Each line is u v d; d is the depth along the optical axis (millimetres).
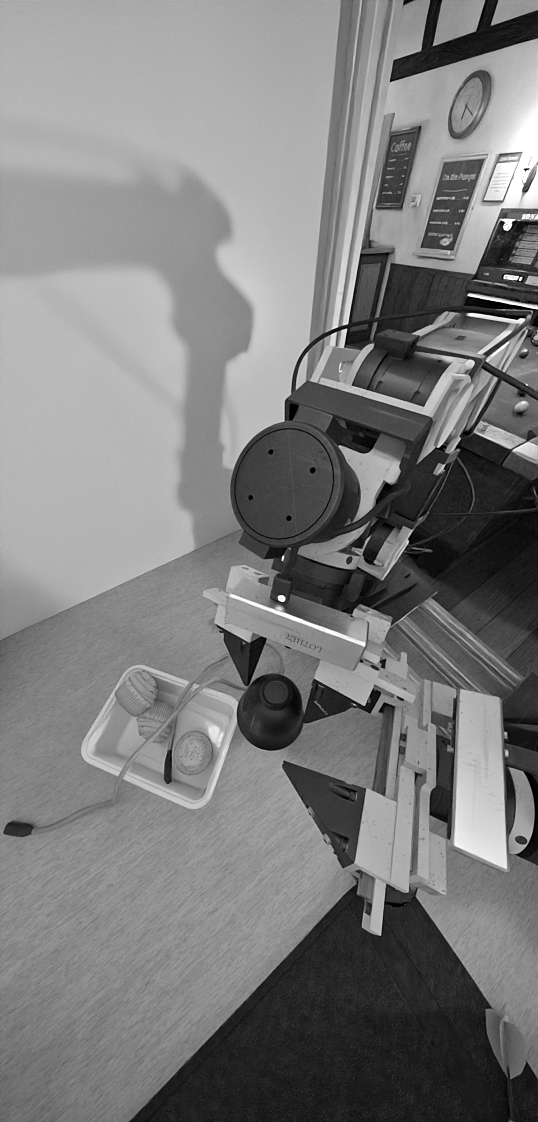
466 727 178
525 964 332
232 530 781
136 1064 293
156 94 266
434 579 1666
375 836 177
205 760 429
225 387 507
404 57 2834
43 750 477
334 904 367
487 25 2351
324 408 160
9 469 410
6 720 505
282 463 139
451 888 374
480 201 2897
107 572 640
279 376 549
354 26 296
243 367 500
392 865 165
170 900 370
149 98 266
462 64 2567
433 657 542
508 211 2459
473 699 187
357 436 234
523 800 184
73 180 275
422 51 2717
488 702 183
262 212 371
